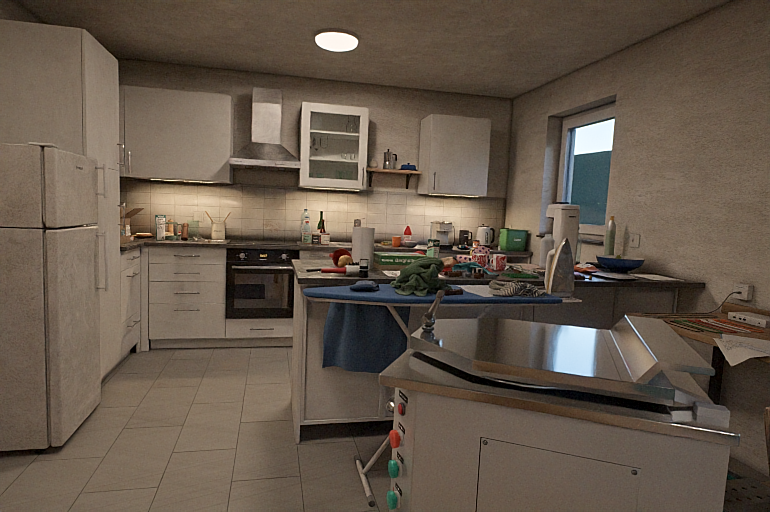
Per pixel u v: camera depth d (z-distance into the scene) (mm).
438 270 2140
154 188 4364
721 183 2675
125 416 2749
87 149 2725
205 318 4029
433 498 1045
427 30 3254
